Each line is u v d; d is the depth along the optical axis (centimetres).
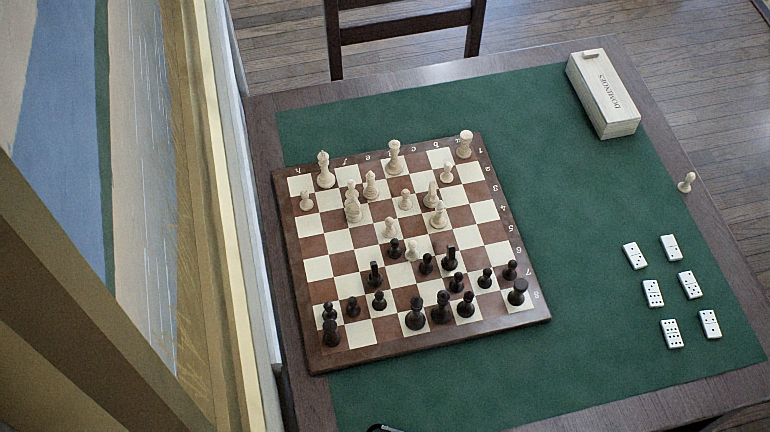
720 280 118.1
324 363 108.6
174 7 69.2
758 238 209.1
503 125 136.2
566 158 132.0
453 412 106.1
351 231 121.4
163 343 36.3
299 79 243.2
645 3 265.0
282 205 124.3
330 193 125.7
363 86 141.8
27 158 22.1
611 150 133.0
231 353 50.8
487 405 106.7
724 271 119.2
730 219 212.7
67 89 28.0
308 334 111.2
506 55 146.5
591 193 127.7
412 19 165.9
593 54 138.0
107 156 32.4
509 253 119.1
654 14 261.7
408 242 115.8
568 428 104.9
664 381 108.6
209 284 52.7
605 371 109.6
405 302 114.2
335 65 171.6
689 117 234.5
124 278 31.2
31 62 24.2
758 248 207.2
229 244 58.0
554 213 125.4
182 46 66.2
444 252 119.2
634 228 123.7
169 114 53.9
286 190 126.0
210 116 65.2
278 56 249.2
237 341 53.0
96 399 18.2
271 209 125.9
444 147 131.3
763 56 250.4
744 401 106.9
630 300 116.2
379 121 136.7
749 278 118.5
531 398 107.3
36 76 24.5
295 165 131.0
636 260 119.2
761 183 220.0
